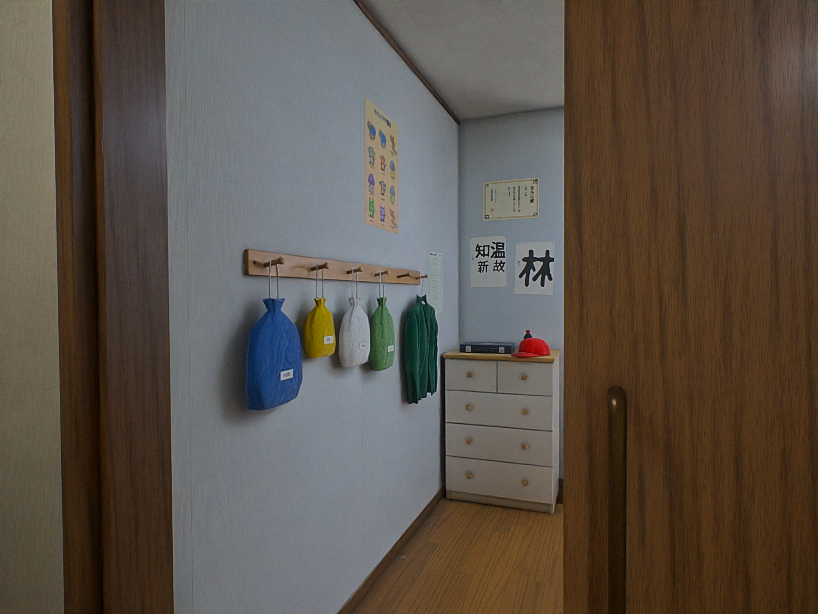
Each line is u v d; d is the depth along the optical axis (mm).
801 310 490
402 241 2477
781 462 498
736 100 505
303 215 1657
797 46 486
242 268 1377
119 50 889
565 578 573
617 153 544
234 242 1347
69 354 844
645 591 544
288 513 1584
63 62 833
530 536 2593
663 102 527
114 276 882
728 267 510
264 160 1465
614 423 506
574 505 568
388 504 2327
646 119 533
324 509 1789
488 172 3361
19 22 939
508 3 2048
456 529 2674
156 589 968
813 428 489
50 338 929
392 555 2355
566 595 573
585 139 555
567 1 558
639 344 541
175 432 1163
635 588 548
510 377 2904
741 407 509
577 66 556
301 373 1519
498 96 3005
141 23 931
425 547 2484
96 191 867
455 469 3031
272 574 1508
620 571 507
